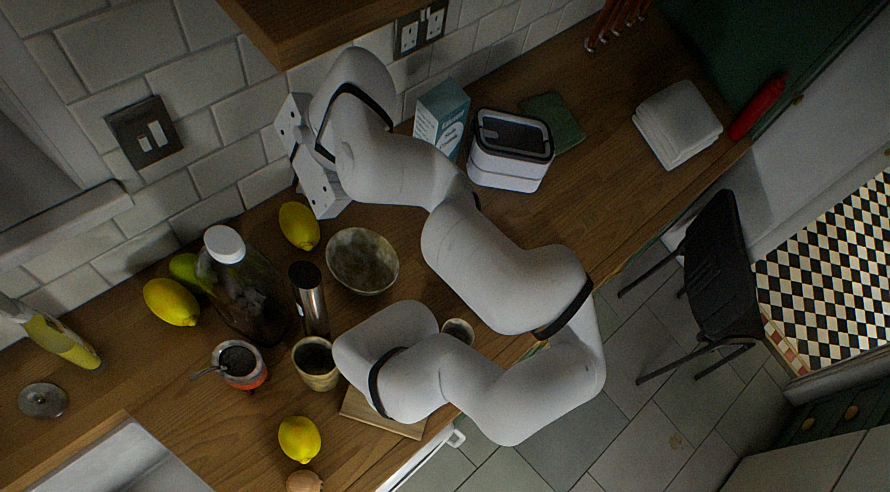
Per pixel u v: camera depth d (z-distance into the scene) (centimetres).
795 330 277.5
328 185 60.6
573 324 53.0
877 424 194.7
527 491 202.2
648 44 135.4
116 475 92.7
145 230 76.9
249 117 74.7
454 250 46.3
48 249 64.3
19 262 62.7
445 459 191.0
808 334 280.9
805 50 124.3
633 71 131.9
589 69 126.1
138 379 80.5
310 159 60.3
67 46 51.3
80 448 79.0
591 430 217.7
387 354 60.6
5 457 72.9
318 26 47.0
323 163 57.8
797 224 203.9
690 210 226.5
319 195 62.9
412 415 60.3
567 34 125.0
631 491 221.3
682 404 239.2
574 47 125.2
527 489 202.3
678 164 131.6
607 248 120.5
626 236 123.3
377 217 99.5
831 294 293.6
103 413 78.1
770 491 200.5
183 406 82.3
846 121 165.5
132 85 58.9
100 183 65.9
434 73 99.4
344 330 94.0
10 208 61.7
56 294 73.7
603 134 125.0
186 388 82.8
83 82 55.0
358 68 47.9
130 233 75.0
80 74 54.2
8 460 73.0
